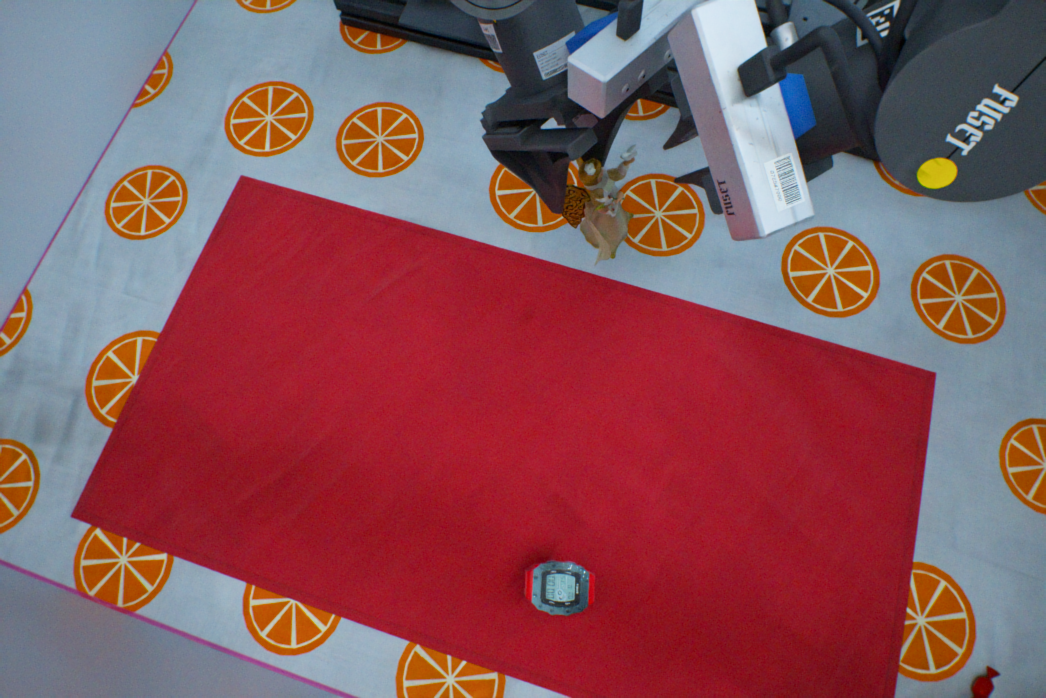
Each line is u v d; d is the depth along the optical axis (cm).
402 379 58.0
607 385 57.8
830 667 50.6
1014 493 54.8
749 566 53.0
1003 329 59.4
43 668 39.0
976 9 15.4
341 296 60.5
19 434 56.6
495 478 55.3
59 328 59.7
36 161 58.2
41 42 55.0
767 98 19.9
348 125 66.4
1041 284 60.8
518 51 31.1
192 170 64.9
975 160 16.7
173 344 59.1
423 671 50.7
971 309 60.0
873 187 64.0
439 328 59.5
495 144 37.0
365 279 61.0
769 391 57.6
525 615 51.9
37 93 56.2
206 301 60.4
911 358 58.5
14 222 57.8
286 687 48.5
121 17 62.6
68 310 60.2
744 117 19.8
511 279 60.9
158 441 56.3
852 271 61.2
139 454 55.9
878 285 60.8
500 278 61.0
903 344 59.0
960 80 15.6
